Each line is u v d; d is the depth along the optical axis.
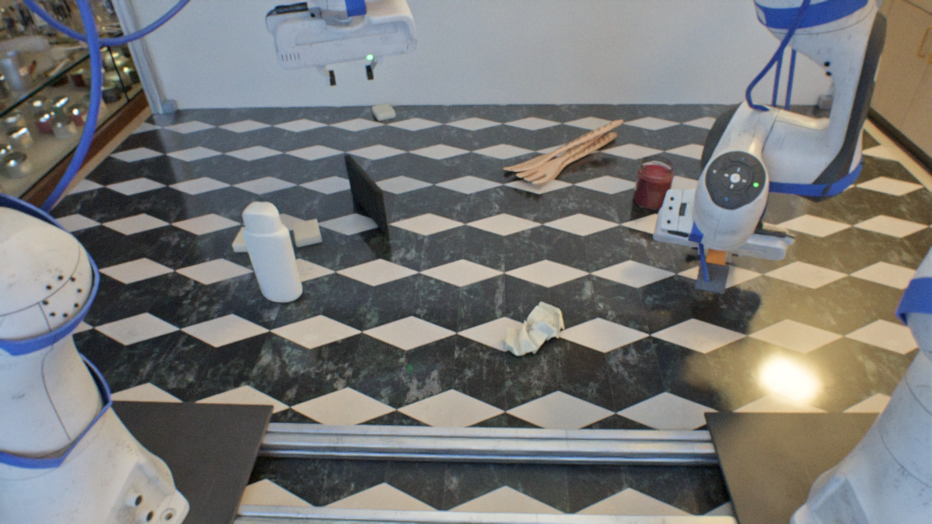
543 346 0.864
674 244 1.047
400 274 1.002
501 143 1.362
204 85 1.531
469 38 1.431
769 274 0.976
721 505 0.664
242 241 1.058
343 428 0.724
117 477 0.569
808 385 0.793
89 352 0.877
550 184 1.216
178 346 0.883
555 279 0.981
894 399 0.512
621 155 1.304
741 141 0.736
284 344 0.881
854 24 0.581
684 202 0.871
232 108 1.563
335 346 0.875
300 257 1.046
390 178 1.252
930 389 0.466
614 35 1.412
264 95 1.542
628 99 1.508
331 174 1.272
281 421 0.772
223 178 1.273
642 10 1.373
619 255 1.027
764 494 0.633
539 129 1.413
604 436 0.706
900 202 1.134
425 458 0.715
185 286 0.992
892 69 3.078
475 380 0.818
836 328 0.875
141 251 1.073
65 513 0.528
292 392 0.809
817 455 0.668
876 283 0.951
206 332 0.905
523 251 1.043
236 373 0.838
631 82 1.481
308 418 0.775
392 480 0.701
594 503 0.671
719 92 1.485
